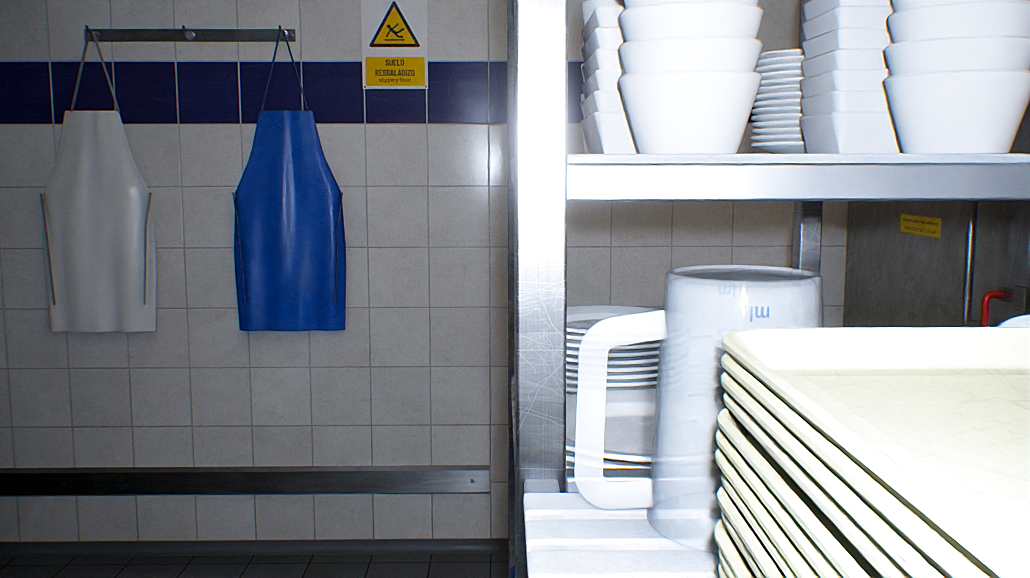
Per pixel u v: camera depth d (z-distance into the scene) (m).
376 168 3.052
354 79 3.016
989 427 0.331
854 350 0.431
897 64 0.791
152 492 3.154
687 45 0.737
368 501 3.188
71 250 3.019
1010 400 0.369
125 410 3.139
